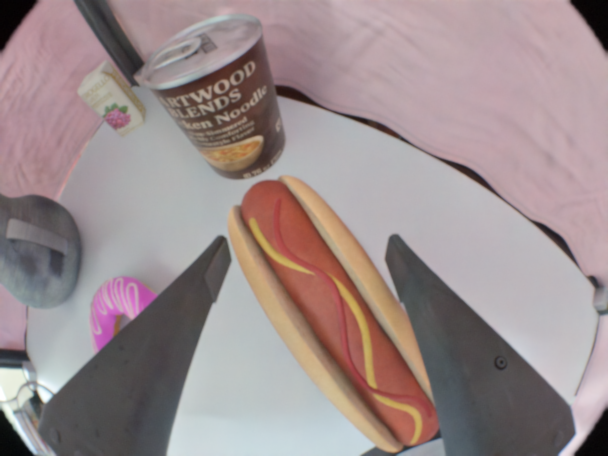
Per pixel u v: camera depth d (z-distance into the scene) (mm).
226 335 162
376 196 184
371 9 99
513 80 84
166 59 96
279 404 145
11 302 137
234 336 162
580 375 94
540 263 155
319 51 152
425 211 178
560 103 66
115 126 202
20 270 91
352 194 186
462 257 166
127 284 145
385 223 178
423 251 170
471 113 129
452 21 77
